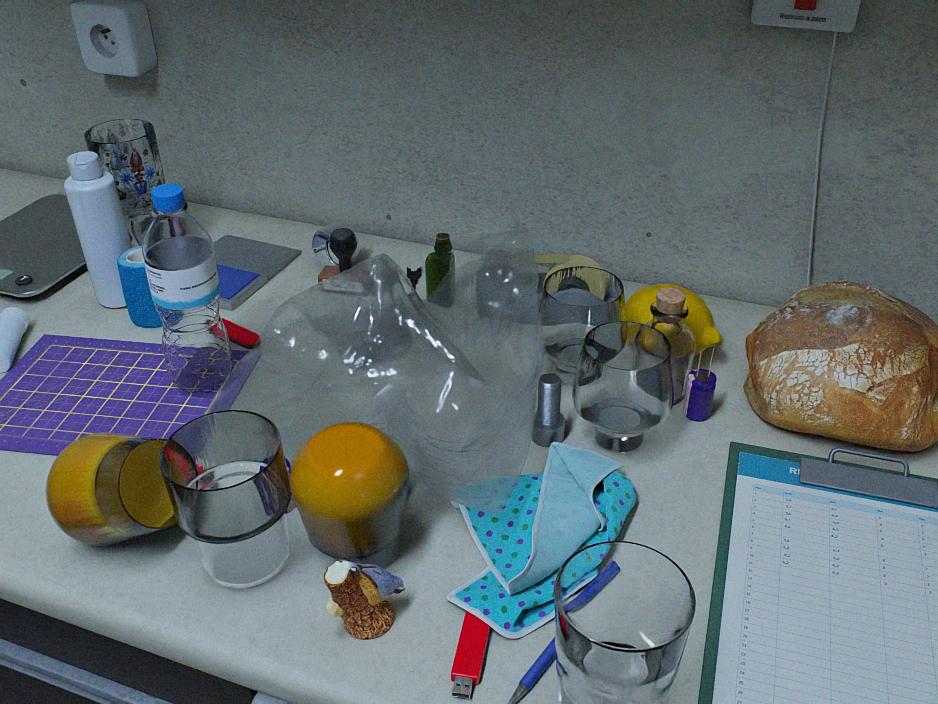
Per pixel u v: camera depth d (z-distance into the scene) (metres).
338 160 1.106
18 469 0.795
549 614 0.657
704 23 0.868
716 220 0.971
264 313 0.998
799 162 0.906
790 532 0.720
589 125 0.965
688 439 0.820
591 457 0.770
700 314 0.878
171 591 0.683
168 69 1.124
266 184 1.166
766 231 0.958
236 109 1.120
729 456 0.796
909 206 0.891
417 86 1.013
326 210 1.154
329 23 1.011
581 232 1.038
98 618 0.672
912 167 0.870
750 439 0.819
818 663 0.621
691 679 0.617
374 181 1.103
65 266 1.051
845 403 0.773
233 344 0.950
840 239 0.934
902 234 0.908
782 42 0.852
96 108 1.201
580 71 0.937
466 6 0.943
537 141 0.997
